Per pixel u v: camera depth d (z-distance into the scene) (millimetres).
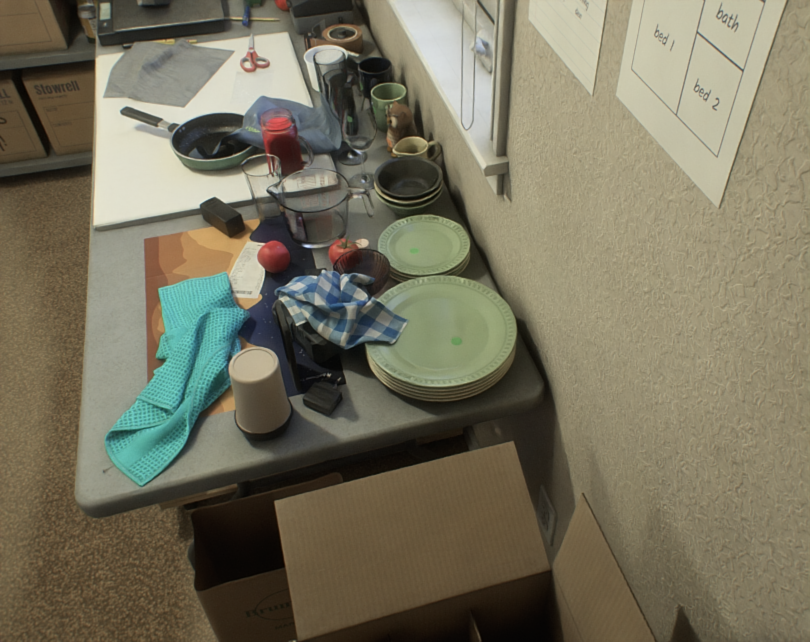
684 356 847
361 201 1694
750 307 711
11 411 2255
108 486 1201
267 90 2013
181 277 1533
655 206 840
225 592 1464
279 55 2145
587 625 1005
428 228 1566
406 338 1337
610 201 945
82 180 3052
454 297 1404
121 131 1888
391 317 1366
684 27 722
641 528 1070
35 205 2944
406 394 1277
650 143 824
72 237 2805
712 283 763
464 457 1132
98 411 1304
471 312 1377
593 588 976
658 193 828
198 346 1364
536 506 1583
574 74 971
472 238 1634
